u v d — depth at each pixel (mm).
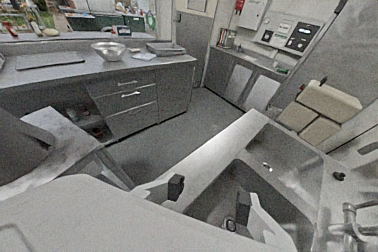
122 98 1084
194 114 2026
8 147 287
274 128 696
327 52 817
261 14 1642
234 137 565
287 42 1606
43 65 748
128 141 1442
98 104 969
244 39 2079
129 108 1201
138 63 1034
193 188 373
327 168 514
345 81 805
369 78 713
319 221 350
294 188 590
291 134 653
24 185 304
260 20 1710
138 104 1246
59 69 763
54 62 805
